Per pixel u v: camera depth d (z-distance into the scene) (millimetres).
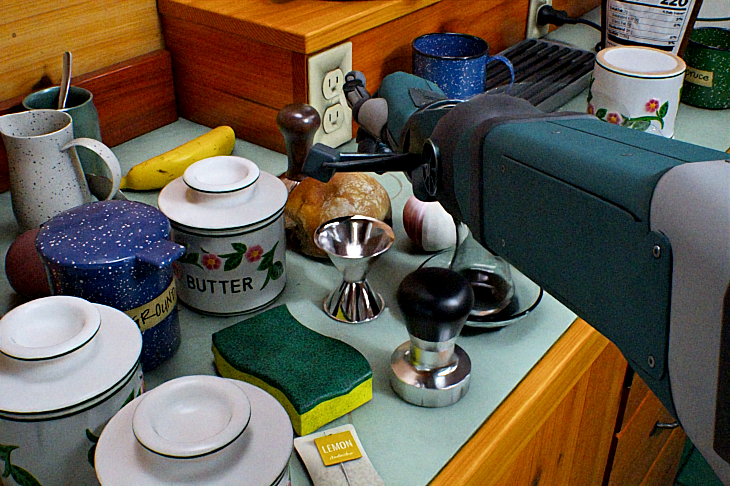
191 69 960
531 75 1147
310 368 584
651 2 967
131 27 925
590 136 346
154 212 608
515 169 351
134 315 583
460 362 601
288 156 824
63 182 724
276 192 669
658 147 314
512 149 359
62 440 475
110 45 910
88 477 496
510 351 644
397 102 593
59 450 478
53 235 577
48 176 715
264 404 462
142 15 932
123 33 919
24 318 498
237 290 660
